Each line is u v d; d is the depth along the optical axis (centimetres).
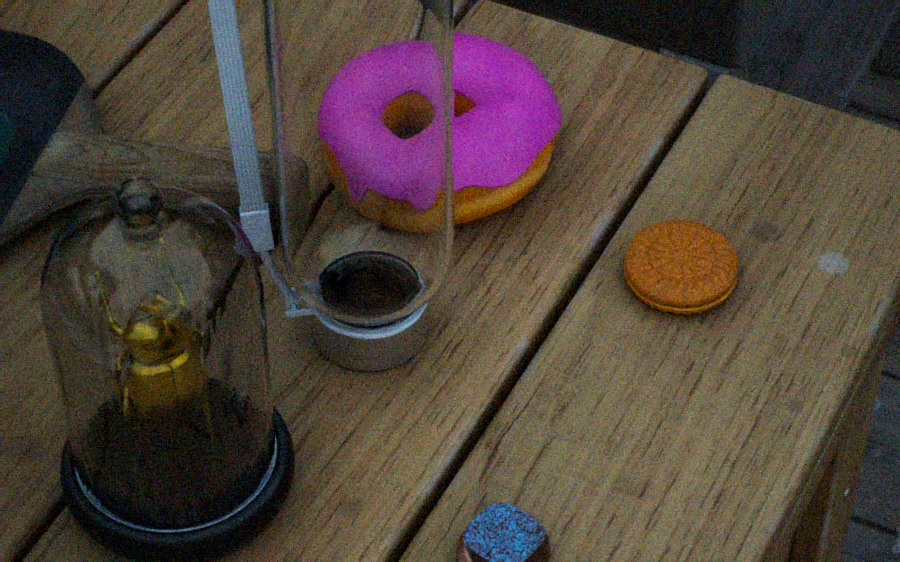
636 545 75.1
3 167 87.1
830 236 86.2
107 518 73.9
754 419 79.3
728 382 80.6
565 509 76.3
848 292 84.0
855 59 165.5
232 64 72.4
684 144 90.3
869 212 87.2
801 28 168.3
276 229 85.4
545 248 85.8
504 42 95.2
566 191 88.2
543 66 94.0
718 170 89.1
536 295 83.9
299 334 82.5
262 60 94.4
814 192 88.1
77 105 89.7
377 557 74.9
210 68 94.0
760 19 120.5
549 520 75.9
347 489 77.0
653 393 80.2
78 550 75.0
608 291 84.1
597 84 93.1
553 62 94.2
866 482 154.3
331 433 78.9
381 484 77.2
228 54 72.0
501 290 84.1
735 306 83.4
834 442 81.9
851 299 83.7
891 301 84.0
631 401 80.0
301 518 76.0
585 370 81.1
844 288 84.1
